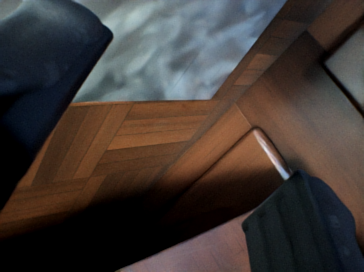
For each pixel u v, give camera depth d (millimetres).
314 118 467
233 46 402
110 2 288
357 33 419
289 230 69
